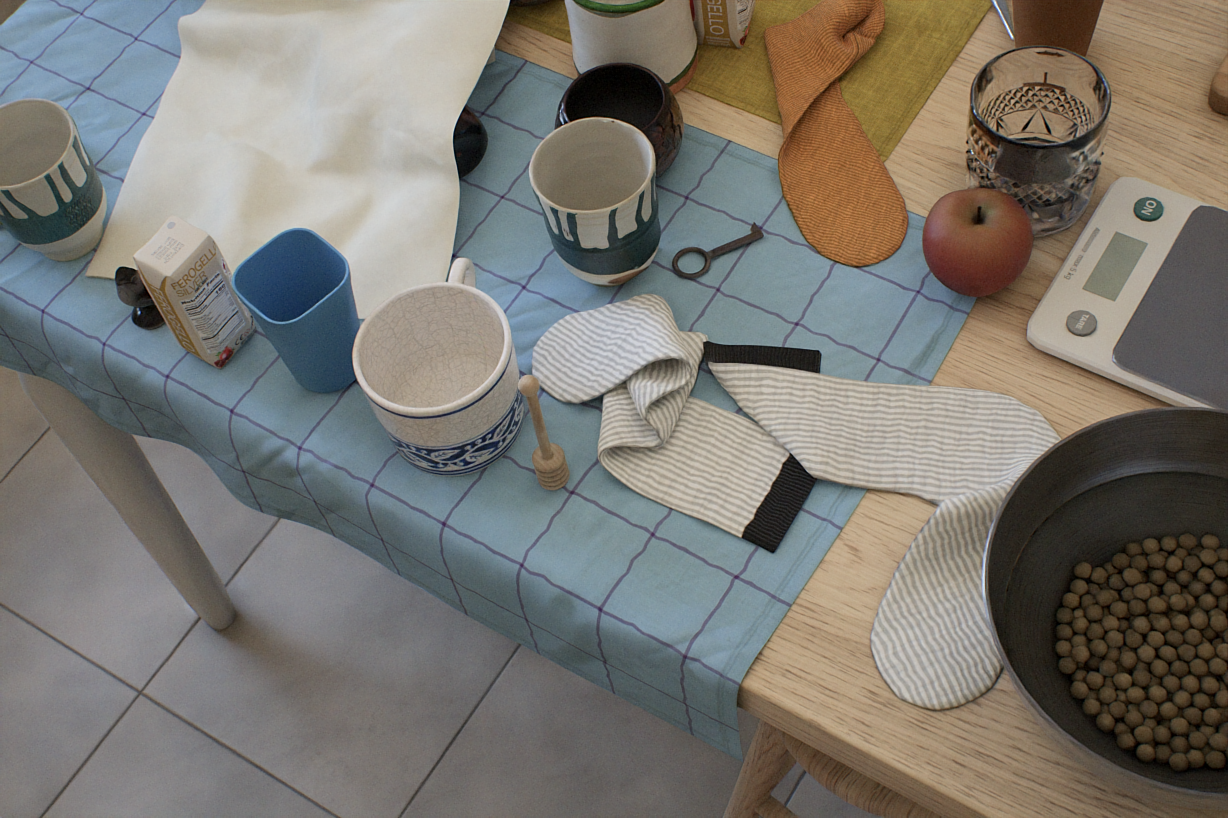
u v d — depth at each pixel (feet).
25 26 4.550
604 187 3.846
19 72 4.460
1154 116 3.937
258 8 4.423
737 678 3.302
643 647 3.396
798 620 3.358
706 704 3.423
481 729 5.969
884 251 3.804
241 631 6.291
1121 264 3.668
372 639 6.210
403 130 3.981
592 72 3.953
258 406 3.781
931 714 3.222
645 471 3.565
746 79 4.144
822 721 3.240
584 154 3.759
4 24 4.566
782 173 3.934
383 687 6.101
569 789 5.813
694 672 3.349
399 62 4.036
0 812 6.015
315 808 5.884
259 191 4.075
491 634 6.164
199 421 3.856
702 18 4.121
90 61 4.450
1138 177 3.847
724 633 3.353
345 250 3.995
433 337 3.695
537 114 4.163
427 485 3.621
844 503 3.484
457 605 3.821
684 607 3.394
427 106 3.966
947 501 3.330
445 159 3.928
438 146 3.924
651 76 3.929
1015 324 3.673
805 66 4.094
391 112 4.014
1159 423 3.185
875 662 3.286
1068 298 3.638
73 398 5.008
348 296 3.578
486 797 5.832
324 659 6.189
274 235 3.992
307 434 3.725
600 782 5.813
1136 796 3.092
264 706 6.116
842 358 3.675
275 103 4.269
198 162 4.158
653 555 3.471
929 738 3.197
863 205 3.881
